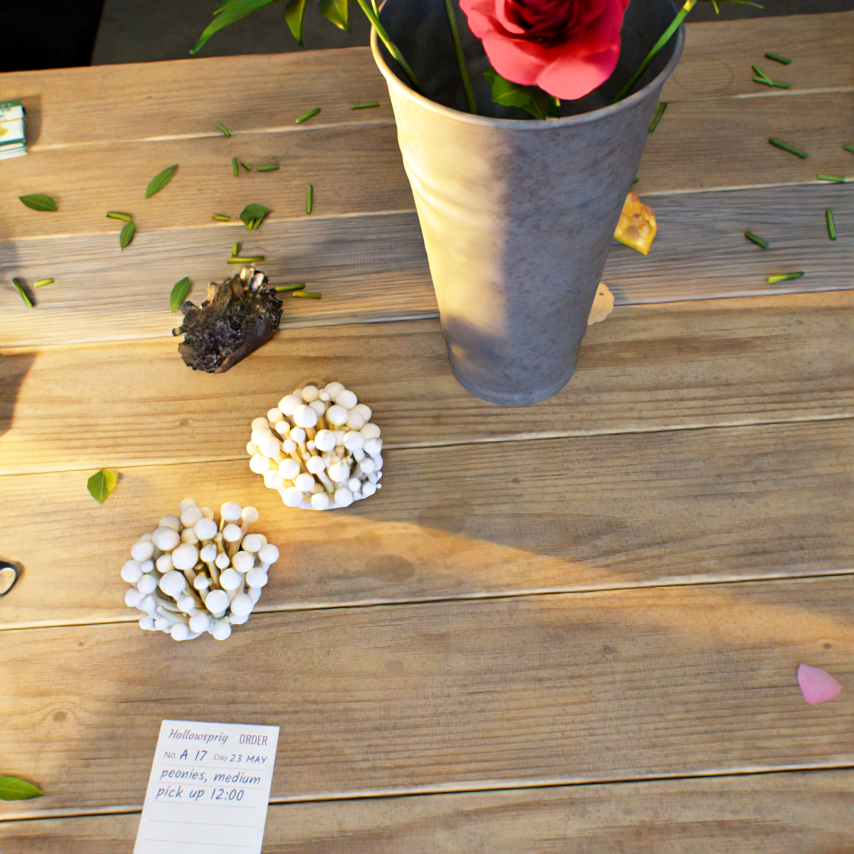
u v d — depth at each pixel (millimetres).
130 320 973
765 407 878
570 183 656
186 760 725
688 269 976
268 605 793
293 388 916
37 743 738
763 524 812
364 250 1012
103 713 749
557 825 687
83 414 910
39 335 968
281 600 794
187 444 886
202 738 733
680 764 707
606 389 898
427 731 729
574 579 792
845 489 827
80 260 1024
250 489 855
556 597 784
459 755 718
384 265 999
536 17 474
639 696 736
